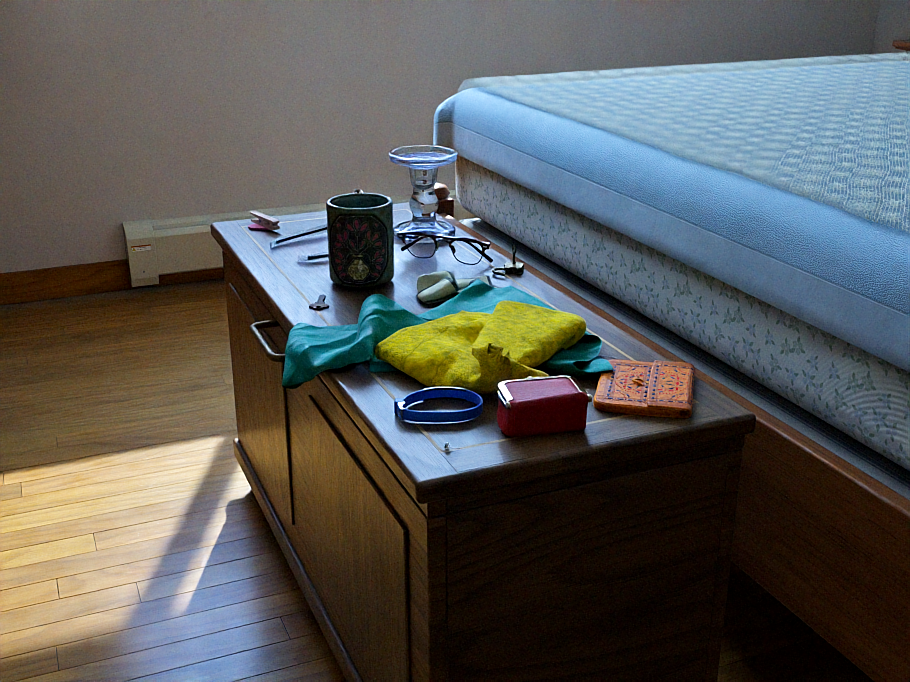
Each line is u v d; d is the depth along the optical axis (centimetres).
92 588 160.8
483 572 100.9
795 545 119.6
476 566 100.3
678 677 116.8
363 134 302.1
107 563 167.0
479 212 199.4
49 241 278.4
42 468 195.8
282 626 152.2
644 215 144.3
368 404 108.4
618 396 108.1
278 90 288.4
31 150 269.1
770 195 124.9
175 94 278.2
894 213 115.3
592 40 320.3
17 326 263.9
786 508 120.1
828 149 145.5
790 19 345.8
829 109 178.2
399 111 304.0
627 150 150.9
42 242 277.8
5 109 263.6
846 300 111.0
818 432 124.4
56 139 270.6
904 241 107.1
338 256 140.3
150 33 270.8
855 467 111.7
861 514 109.0
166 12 270.6
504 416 101.8
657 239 142.2
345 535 123.7
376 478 109.7
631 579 108.9
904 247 106.4
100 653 146.6
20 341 254.5
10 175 269.2
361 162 304.7
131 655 146.2
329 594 136.0
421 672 104.9
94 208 280.0
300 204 301.8
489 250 158.7
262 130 290.4
